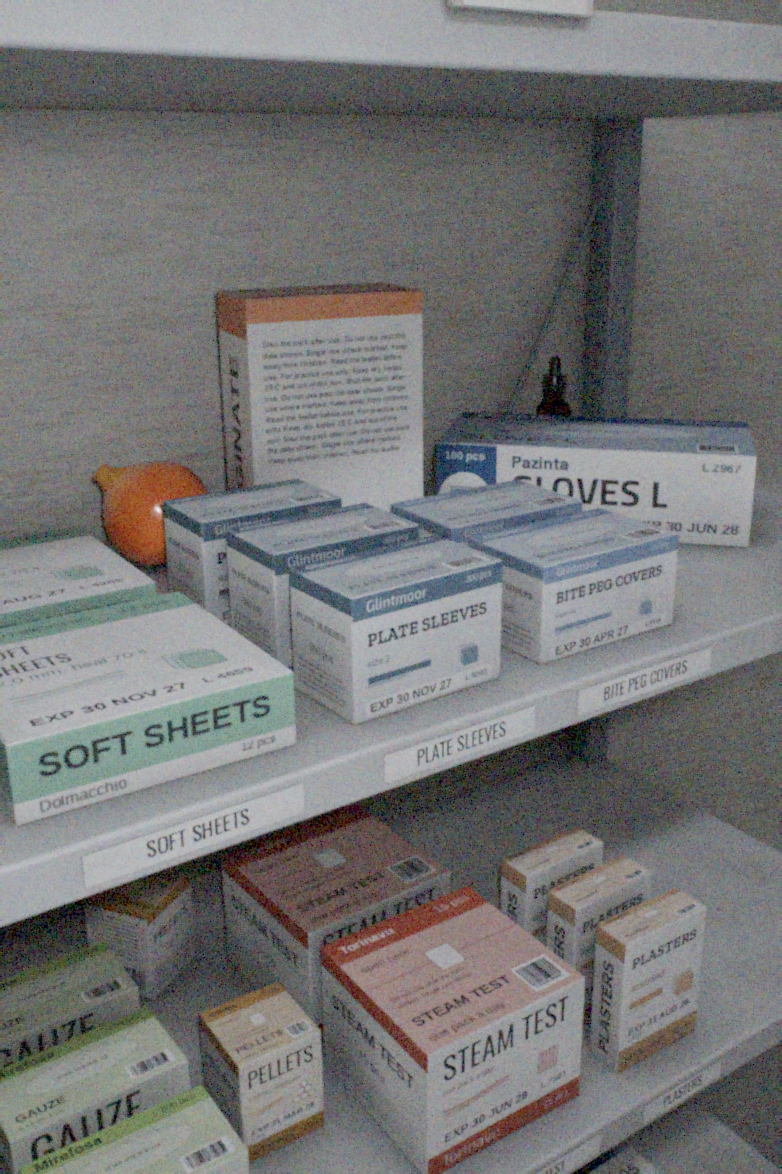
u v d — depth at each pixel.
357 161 0.953
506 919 0.844
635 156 1.076
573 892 0.857
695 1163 1.196
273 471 0.818
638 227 1.149
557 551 0.681
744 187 1.218
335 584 0.601
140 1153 0.646
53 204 0.825
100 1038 0.732
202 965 0.954
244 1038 0.759
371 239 0.980
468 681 0.646
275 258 0.935
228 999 0.915
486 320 1.072
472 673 0.646
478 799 1.201
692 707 1.410
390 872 0.901
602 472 0.886
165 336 0.899
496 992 0.769
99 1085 0.694
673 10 1.099
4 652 0.597
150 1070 0.705
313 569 0.624
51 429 0.868
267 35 0.451
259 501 0.752
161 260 0.881
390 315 0.818
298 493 0.770
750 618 0.743
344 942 0.820
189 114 0.863
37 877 0.494
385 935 0.827
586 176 1.094
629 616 0.709
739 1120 1.755
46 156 0.814
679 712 1.398
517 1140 0.780
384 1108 0.781
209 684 0.558
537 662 0.678
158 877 0.932
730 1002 0.907
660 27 0.562
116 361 0.883
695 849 1.110
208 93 0.655
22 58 0.441
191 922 0.951
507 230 1.058
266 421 0.805
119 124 0.836
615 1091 0.821
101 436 0.892
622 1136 0.810
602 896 0.853
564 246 1.101
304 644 0.630
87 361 0.870
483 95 0.697
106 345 0.875
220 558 0.724
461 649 0.636
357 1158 0.767
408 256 1.006
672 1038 0.863
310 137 0.923
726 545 0.883
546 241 1.087
